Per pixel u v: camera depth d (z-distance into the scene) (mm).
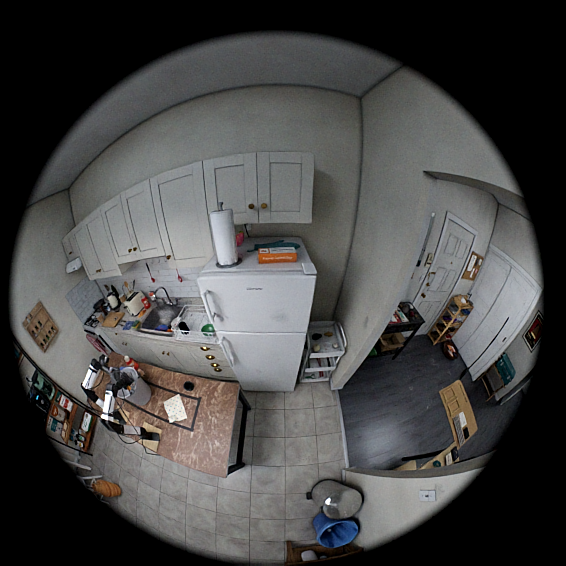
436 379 1447
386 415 1288
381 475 437
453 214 889
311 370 1508
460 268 1294
